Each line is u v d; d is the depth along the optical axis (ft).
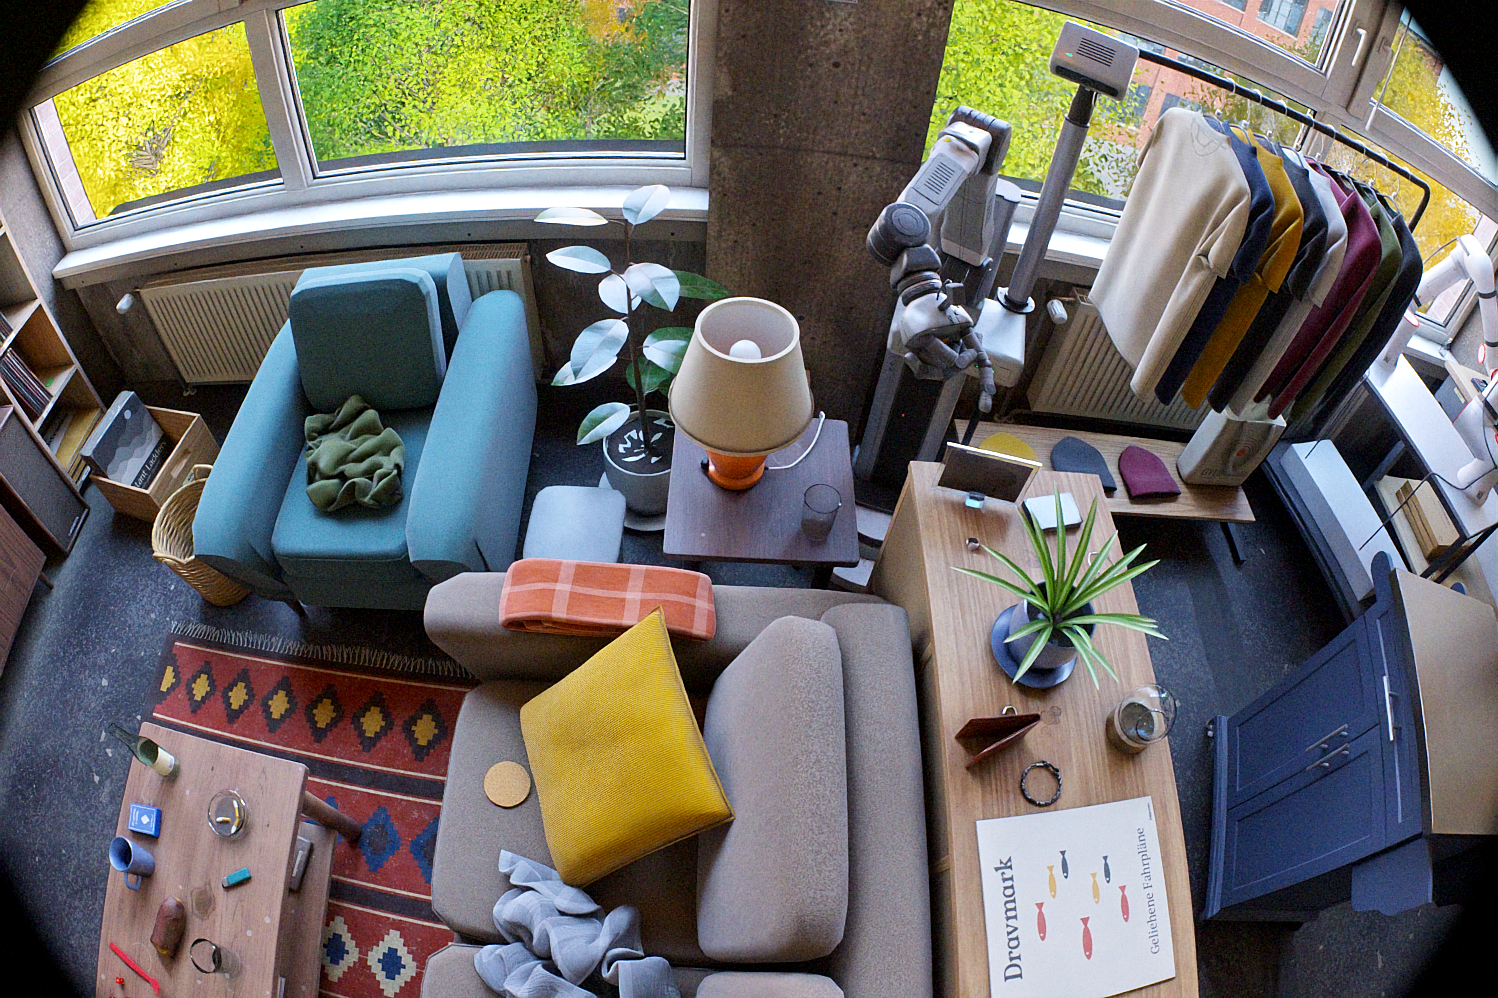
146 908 3.255
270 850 3.758
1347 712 3.983
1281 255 4.108
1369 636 3.953
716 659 4.508
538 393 8.240
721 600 4.652
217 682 5.743
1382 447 8.766
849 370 7.108
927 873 3.177
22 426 5.343
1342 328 4.447
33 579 5.541
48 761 4.796
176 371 7.699
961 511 4.313
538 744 4.124
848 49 4.500
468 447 5.271
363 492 5.330
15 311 5.307
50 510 5.961
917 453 6.583
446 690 6.026
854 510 5.200
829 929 2.824
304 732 5.603
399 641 6.276
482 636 4.440
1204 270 4.494
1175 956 2.708
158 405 7.884
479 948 3.659
